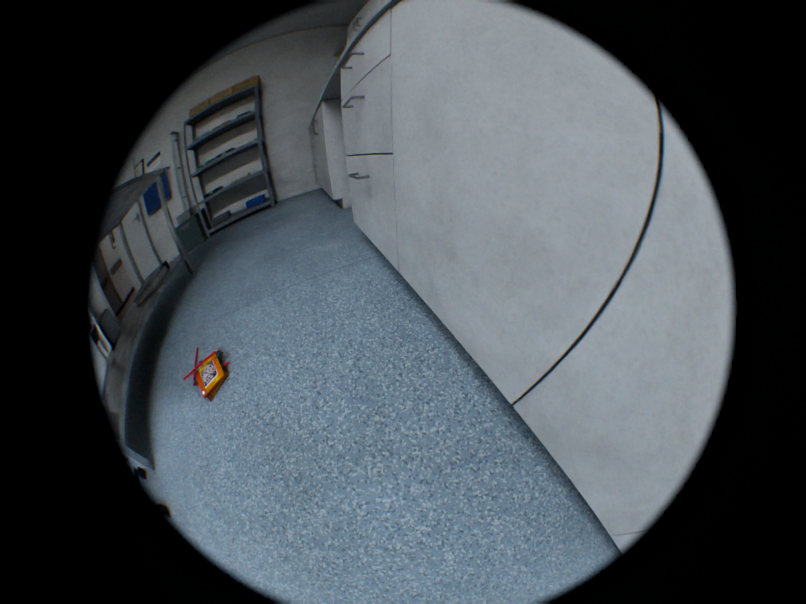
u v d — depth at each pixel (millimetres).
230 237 1295
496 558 134
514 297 236
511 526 189
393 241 534
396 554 165
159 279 506
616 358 121
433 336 535
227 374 417
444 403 405
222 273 831
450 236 308
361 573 117
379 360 484
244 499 186
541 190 145
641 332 92
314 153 1690
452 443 341
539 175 138
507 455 309
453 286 356
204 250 1214
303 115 1404
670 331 61
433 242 360
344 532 194
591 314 143
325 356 488
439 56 115
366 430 362
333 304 625
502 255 229
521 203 173
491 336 306
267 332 539
